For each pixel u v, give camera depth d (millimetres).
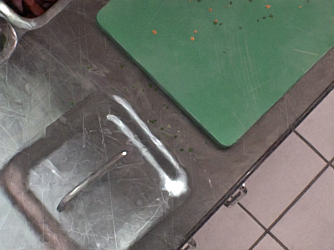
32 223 870
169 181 903
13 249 869
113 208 888
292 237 1828
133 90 930
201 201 906
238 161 923
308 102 951
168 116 927
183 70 927
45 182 887
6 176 880
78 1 950
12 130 903
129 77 934
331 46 956
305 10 964
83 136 905
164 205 891
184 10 946
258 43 946
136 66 938
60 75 925
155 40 933
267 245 1816
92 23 945
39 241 866
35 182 886
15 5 992
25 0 994
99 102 913
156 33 935
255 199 1841
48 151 896
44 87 919
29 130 905
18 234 874
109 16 934
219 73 931
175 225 896
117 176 898
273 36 951
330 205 1857
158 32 936
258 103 927
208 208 905
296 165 1872
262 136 933
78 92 922
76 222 880
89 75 929
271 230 1827
